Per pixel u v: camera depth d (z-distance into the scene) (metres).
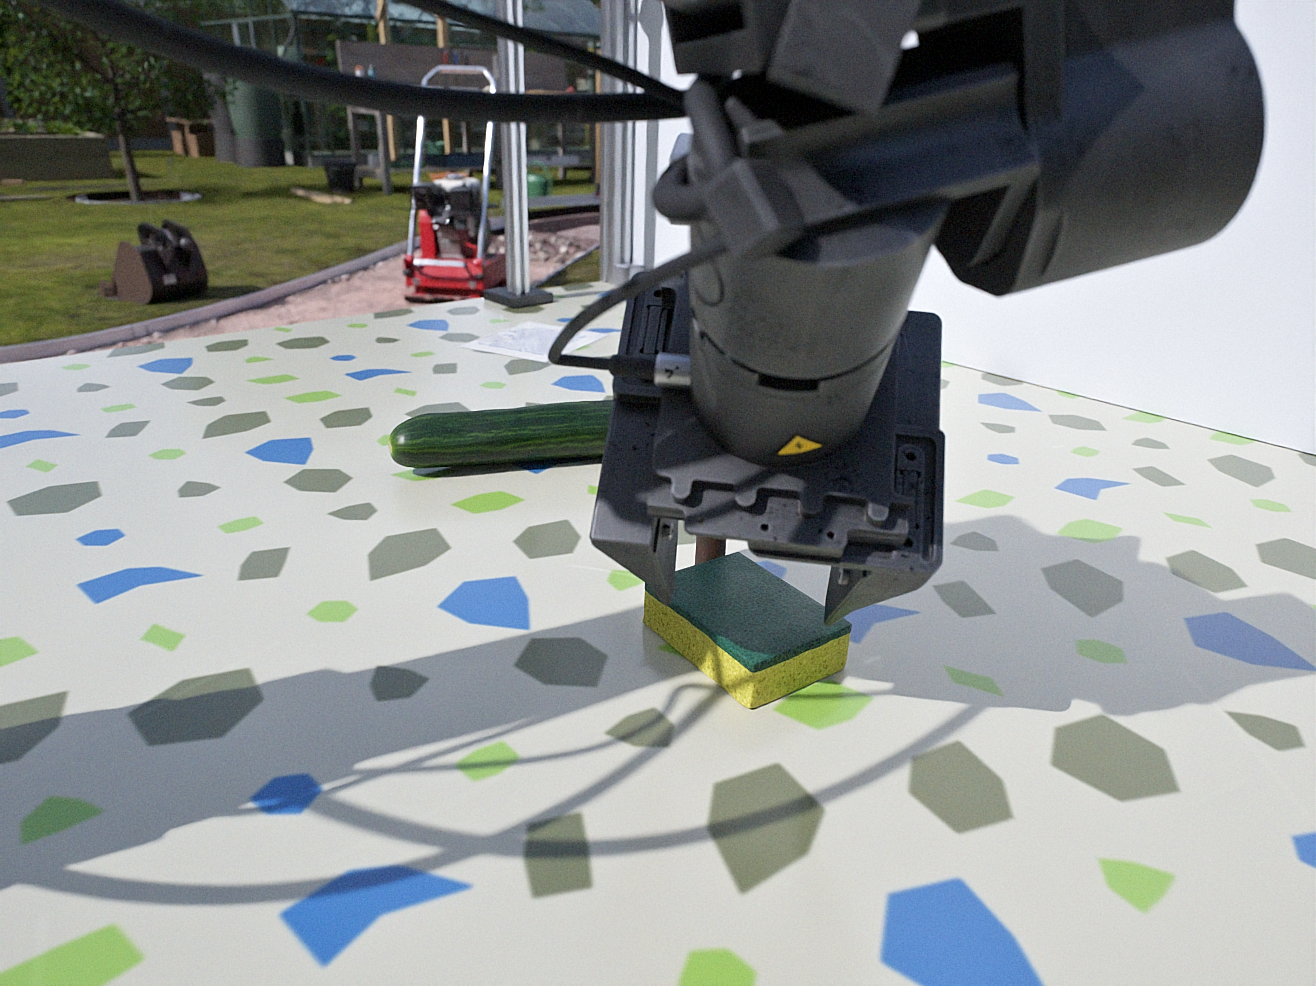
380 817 0.308
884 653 0.408
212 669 0.382
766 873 0.291
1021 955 0.266
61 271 4.694
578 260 5.585
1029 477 0.606
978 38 0.193
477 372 0.789
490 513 0.530
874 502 0.268
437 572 0.464
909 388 0.308
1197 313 0.695
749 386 0.232
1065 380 0.785
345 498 0.542
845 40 0.152
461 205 4.300
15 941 0.260
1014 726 0.363
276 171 9.971
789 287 0.187
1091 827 0.314
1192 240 0.208
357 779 0.324
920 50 0.193
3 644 0.394
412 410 0.692
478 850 0.296
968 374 0.830
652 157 1.090
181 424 0.649
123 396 0.702
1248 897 0.288
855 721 0.363
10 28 6.643
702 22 0.219
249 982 0.250
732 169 0.169
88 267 4.804
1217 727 0.367
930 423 0.303
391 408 0.695
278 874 0.285
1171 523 0.545
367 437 0.637
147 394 0.708
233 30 11.407
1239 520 0.552
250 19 10.946
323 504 0.534
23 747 0.334
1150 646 0.420
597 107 0.221
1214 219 0.202
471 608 0.433
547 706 0.366
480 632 0.414
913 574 0.281
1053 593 0.463
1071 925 0.276
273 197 7.899
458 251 4.522
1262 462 0.645
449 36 14.719
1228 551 0.513
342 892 0.279
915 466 0.290
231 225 6.303
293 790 0.318
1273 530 0.541
